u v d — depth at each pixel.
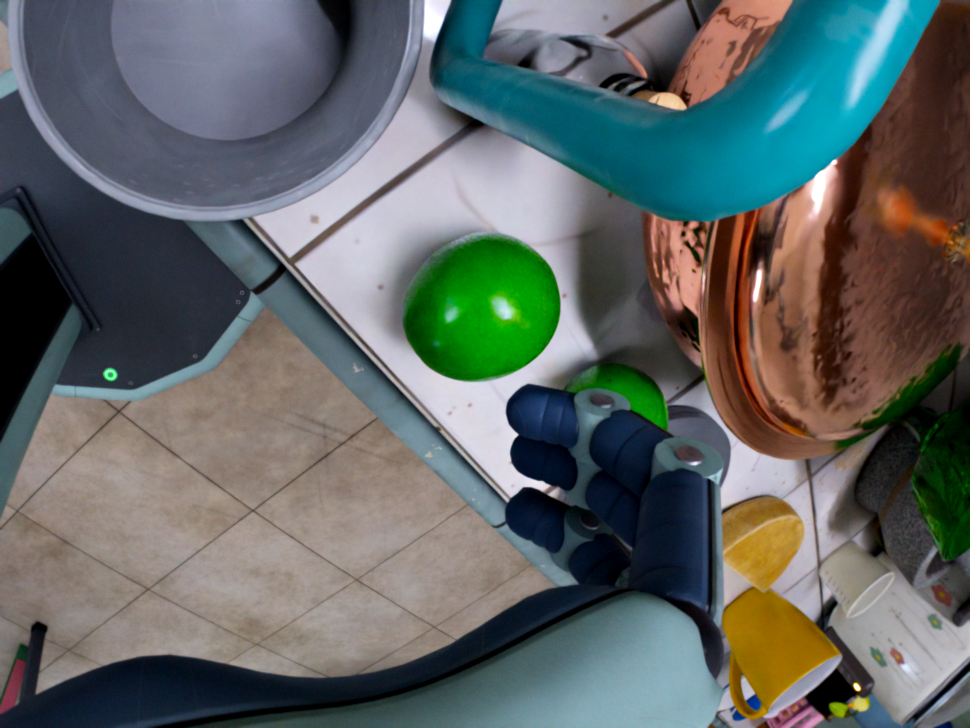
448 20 0.140
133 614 1.398
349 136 0.142
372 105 0.140
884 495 0.461
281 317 0.234
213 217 0.133
